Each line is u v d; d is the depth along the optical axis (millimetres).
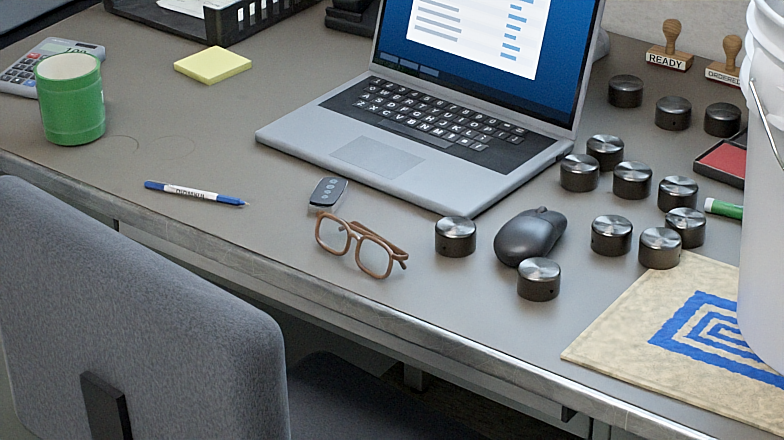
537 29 1889
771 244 1433
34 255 1446
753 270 1479
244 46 2170
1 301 1537
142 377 1394
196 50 2162
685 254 1678
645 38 2172
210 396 1323
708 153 1858
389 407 1916
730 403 1453
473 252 1697
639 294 1614
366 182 1818
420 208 1781
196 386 1333
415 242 1718
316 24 2229
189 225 1760
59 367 1505
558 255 1690
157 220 1780
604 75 2069
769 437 1415
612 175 1838
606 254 1684
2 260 1498
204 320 1295
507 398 1613
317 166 1870
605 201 1786
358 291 1637
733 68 2029
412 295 1629
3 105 2030
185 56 2146
